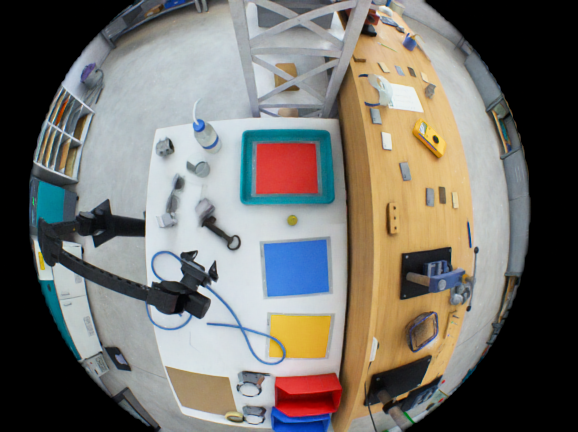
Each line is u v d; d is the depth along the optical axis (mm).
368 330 532
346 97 722
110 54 1974
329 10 374
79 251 1507
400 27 856
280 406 623
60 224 417
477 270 1593
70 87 1327
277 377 686
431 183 779
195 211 726
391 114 813
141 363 1493
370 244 579
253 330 712
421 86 839
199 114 1768
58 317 778
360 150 641
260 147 787
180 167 785
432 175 783
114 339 1515
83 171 1725
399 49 871
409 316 717
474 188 1697
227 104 1777
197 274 609
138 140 1749
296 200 766
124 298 1580
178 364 693
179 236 756
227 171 783
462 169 788
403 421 313
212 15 1969
